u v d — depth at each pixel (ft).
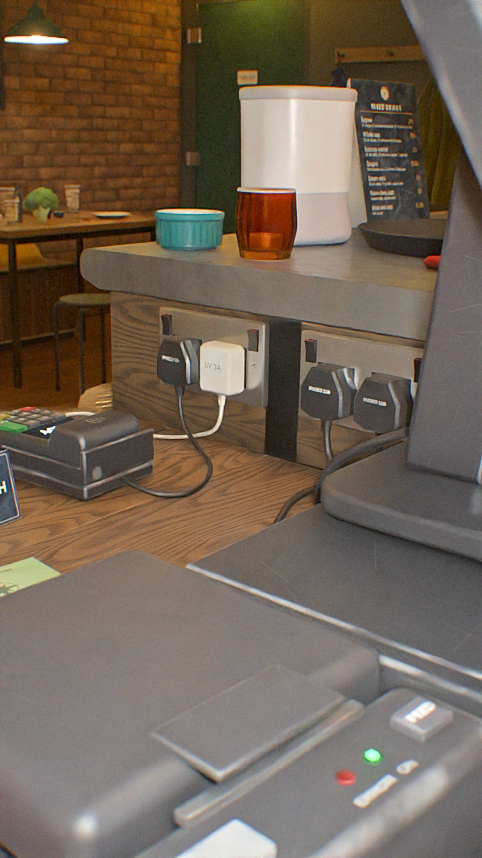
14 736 0.995
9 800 0.937
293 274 3.107
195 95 21.897
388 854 0.940
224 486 3.028
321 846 0.893
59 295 18.608
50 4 18.936
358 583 1.557
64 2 19.201
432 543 1.652
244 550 1.673
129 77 20.881
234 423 3.400
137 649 1.172
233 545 1.693
